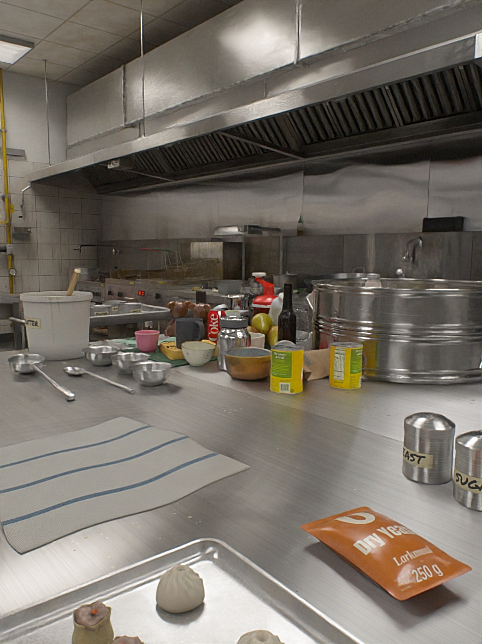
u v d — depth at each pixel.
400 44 3.131
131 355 1.474
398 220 3.802
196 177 5.449
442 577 0.507
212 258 4.853
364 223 4.026
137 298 4.811
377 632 0.460
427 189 3.612
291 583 0.527
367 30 3.178
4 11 4.734
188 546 0.557
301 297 3.529
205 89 4.400
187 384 1.309
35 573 0.541
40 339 1.573
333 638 0.437
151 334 1.662
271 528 0.631
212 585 0.517
